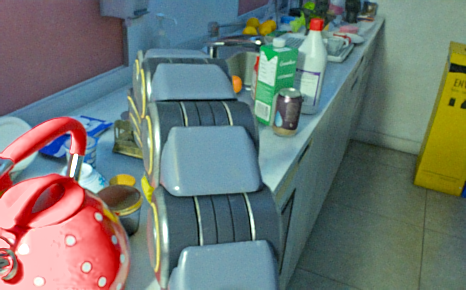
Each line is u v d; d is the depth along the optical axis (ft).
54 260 1.643
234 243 0.681
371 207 7.755
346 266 6.369
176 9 4.988
